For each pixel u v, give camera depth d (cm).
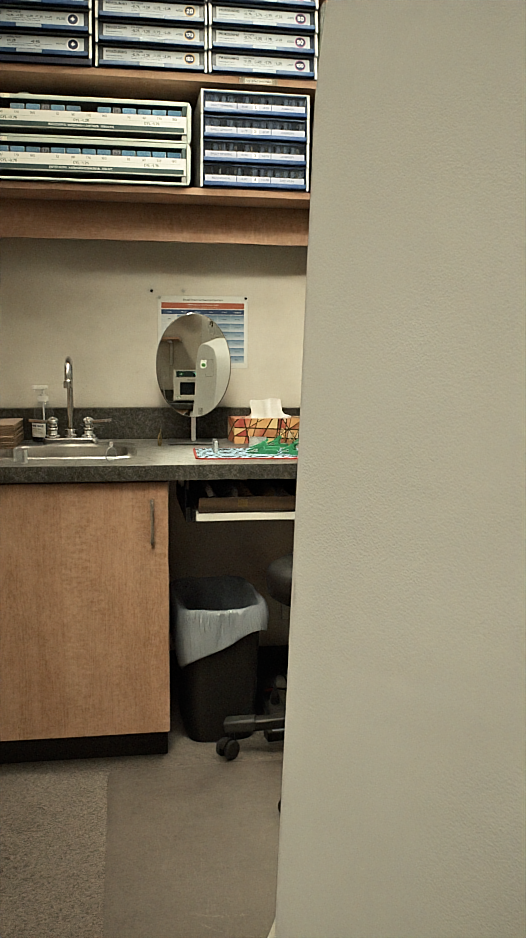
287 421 255.7
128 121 219.1
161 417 261.6
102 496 203.0
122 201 236.9
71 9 214.8
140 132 220.3
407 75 19.9
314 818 20.7
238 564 274.2
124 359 259.2
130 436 260.8
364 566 20.2
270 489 214.4
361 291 20.5
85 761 218.5
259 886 166.6
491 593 18.3
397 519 19.7
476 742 18.3
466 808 18.4
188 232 242.1
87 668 208.1
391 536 19.8
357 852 20.0
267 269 262.9
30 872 170.3
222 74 223.3
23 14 213.0
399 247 19.9
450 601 18.8
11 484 199.0
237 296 262.4
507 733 17.9
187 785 206.4
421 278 19.5
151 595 208.4
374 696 19.9
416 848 19.0
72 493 201.7
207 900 162.0
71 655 207.0
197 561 271.7
